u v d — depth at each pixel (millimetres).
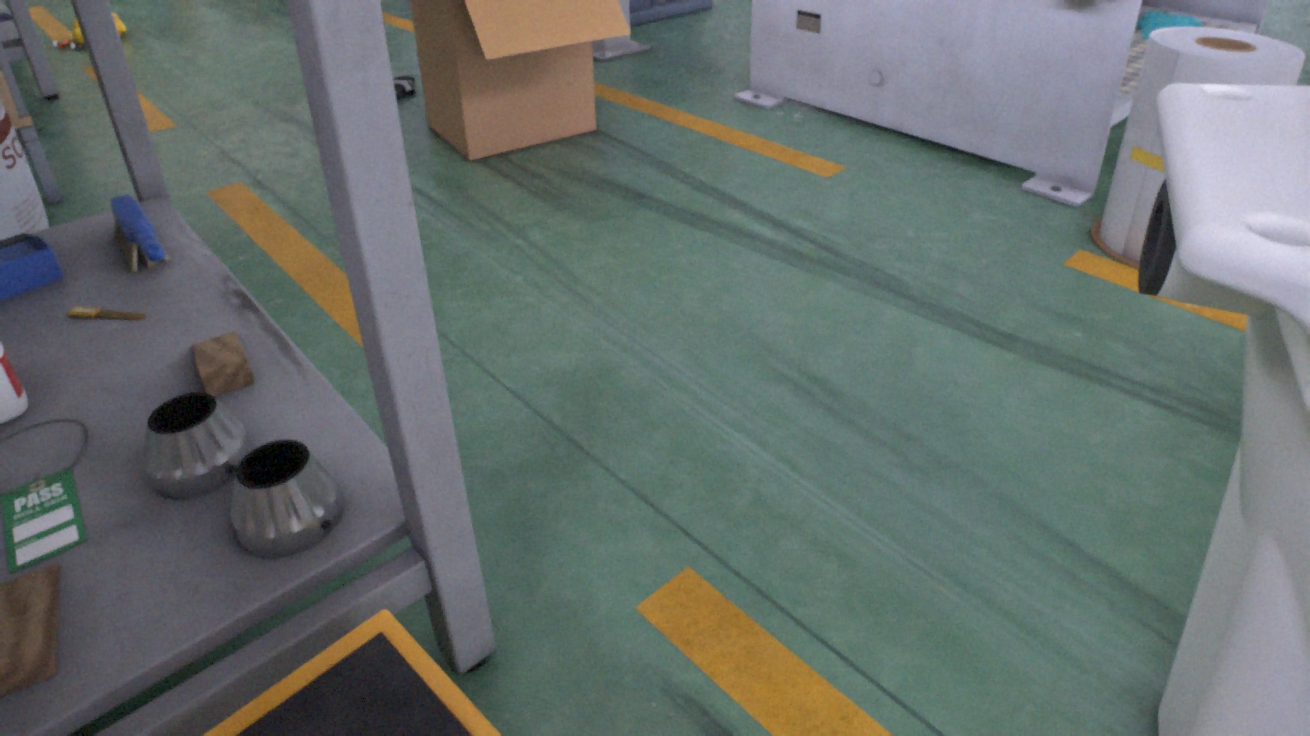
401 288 584
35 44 2390
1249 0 2348
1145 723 738
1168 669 784
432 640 830
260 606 646
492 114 1938
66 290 1079
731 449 1076
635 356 1260
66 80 2652
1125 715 745
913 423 1113
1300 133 487
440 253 1555
